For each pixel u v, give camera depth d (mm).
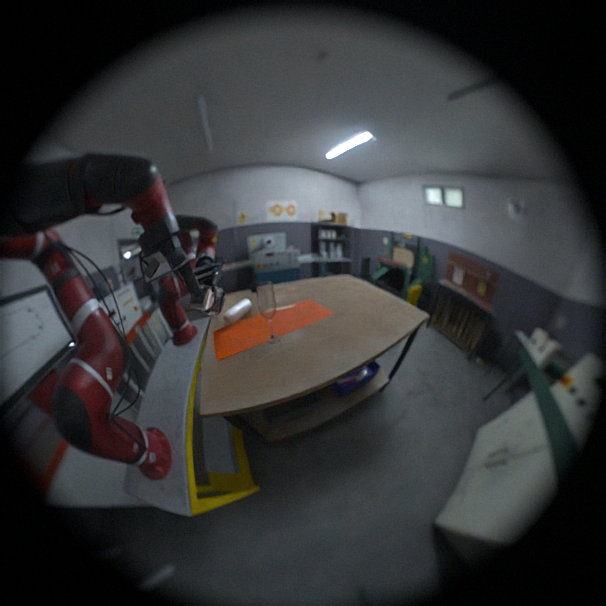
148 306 1084
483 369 601
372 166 1484
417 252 1807
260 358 456
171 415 274
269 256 2096
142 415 205
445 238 1292
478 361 748
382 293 910
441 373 984
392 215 2292
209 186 1622
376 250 3263
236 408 293
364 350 459
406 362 1307
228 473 360
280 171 1986
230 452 507
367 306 742
